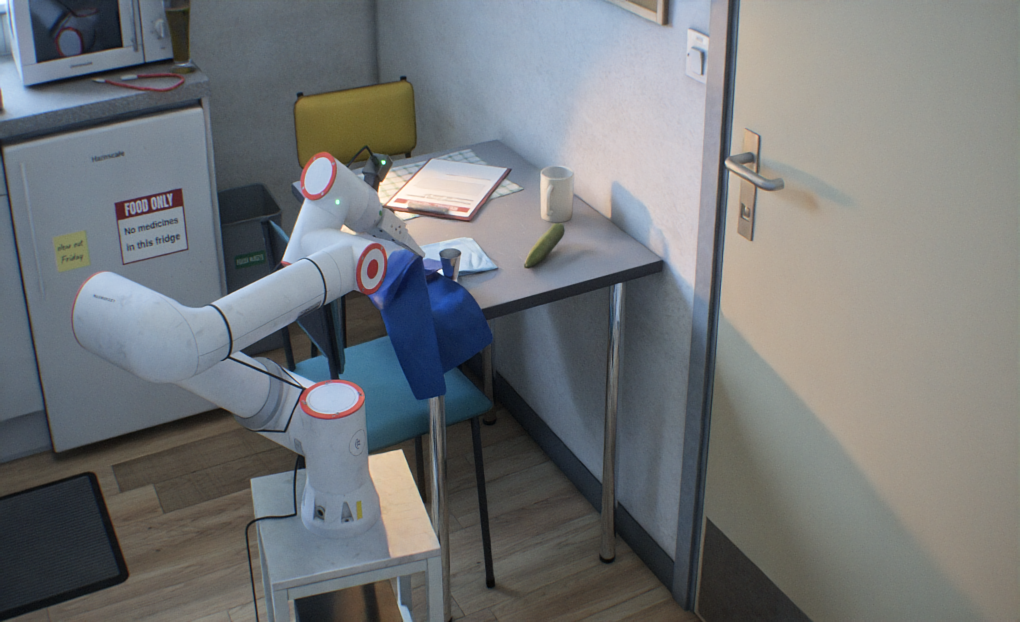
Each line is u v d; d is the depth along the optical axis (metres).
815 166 2.028
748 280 2.270
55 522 2.970
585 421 3.015
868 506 2.057
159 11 3.095
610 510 2.793
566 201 2.674
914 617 1.989
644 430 2.747
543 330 3.142
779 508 2.309
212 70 3.656
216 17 3.602
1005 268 1.673
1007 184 1.640
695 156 2.356
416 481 3.151
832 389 2.095
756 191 2.195
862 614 2.122
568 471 3.147
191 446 3.290
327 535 2.042
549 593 2.764
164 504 3.058
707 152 2.296
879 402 1.984
